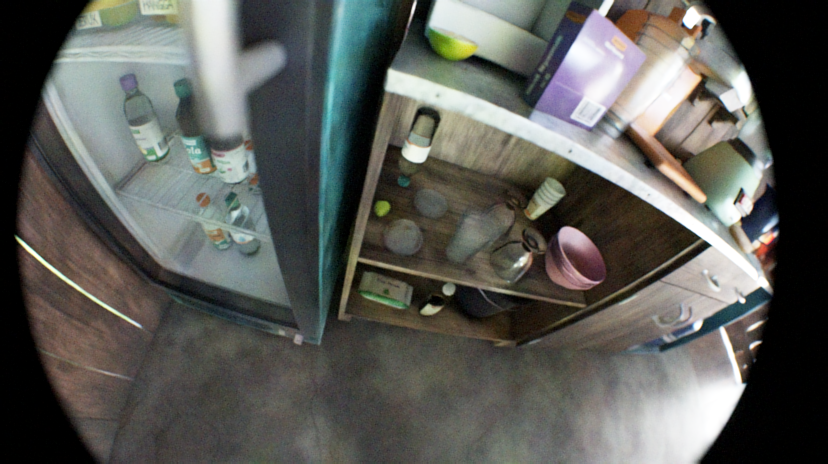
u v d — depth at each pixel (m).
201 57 0.069
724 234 0.336
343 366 0.777
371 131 0.792
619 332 0.720
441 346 0.906
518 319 0.895
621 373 0.999
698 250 0.352
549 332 0.745
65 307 0.307
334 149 0.272
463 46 0.246
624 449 0.741
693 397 0.975
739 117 0.383
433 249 0.588
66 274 0.311
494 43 0.293
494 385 0.853
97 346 0.396
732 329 1.428
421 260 0.560
